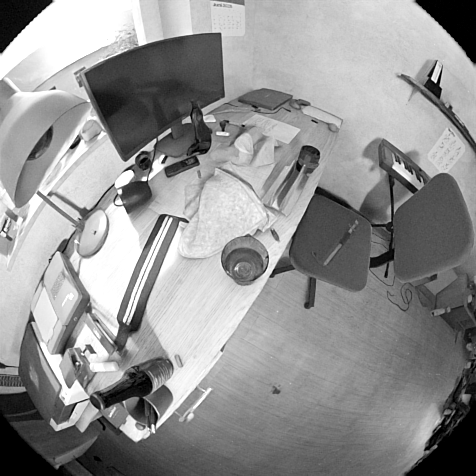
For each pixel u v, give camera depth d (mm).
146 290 370
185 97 469
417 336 760
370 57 346
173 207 475
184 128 651
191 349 317
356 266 654
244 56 673
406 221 480
